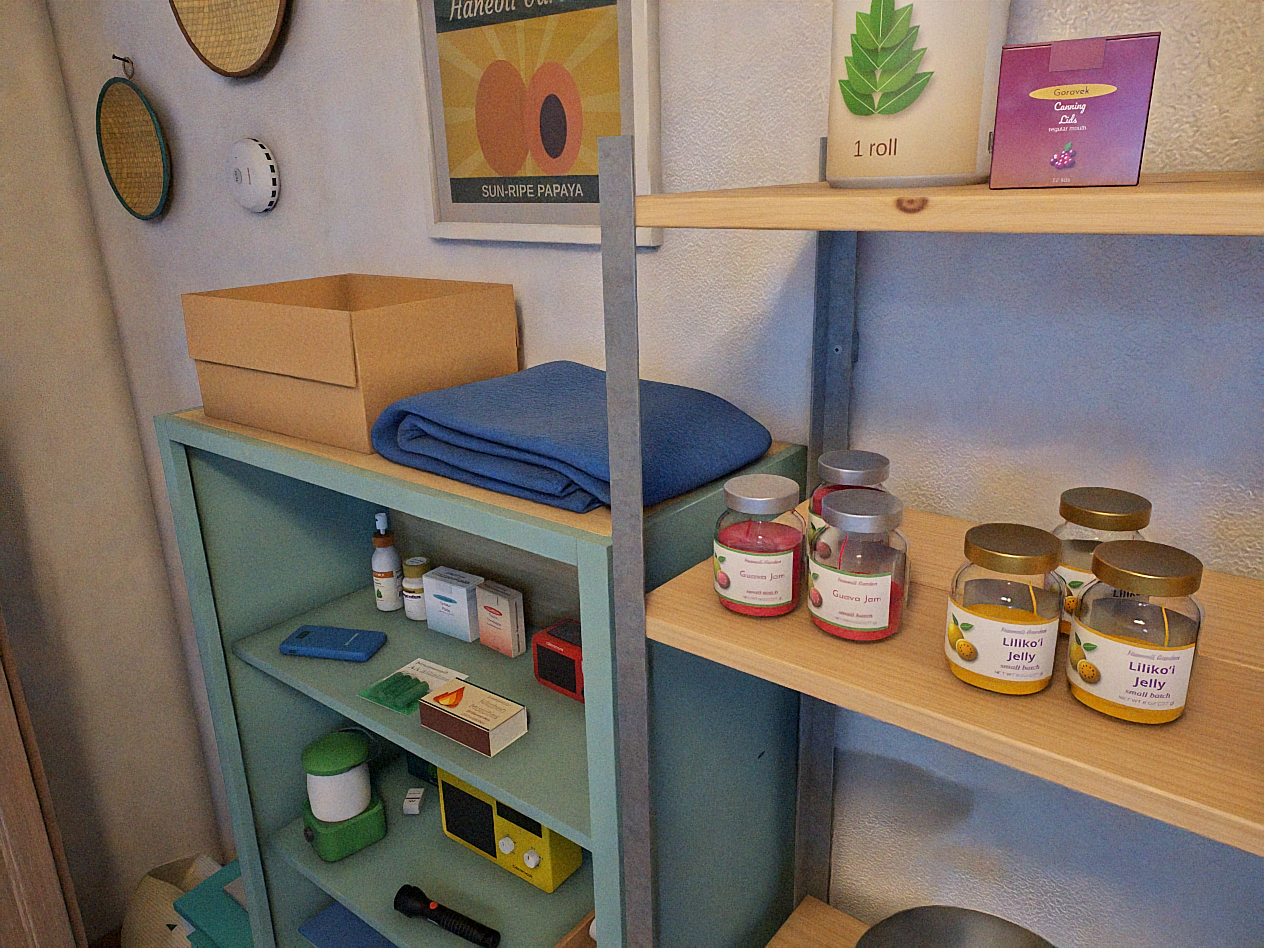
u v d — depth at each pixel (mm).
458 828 1451
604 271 670
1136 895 939
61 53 1872
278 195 1541
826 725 1095
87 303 2004
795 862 1214
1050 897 998
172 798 2360
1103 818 938
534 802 1014
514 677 1263
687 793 957
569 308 1205
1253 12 702
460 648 1344
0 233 1861
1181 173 713
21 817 1593
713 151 1013
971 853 1045
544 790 1033
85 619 2116
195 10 1519
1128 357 813
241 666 1403
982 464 918
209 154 1639
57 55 1885
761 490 719
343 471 997
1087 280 817
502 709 1124
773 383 1043
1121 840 933
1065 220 477
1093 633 580
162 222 1805
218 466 1318
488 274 1282
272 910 1529
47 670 2073
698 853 998
